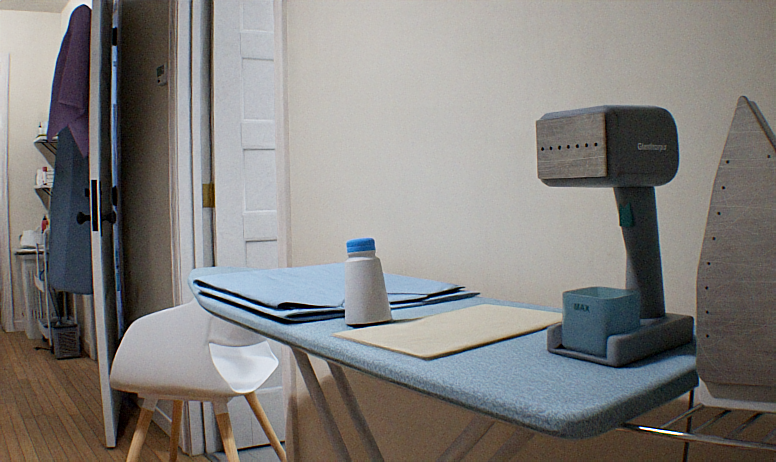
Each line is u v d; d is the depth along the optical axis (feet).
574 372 1.995
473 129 3.958
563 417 1.645
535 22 3.537
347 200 5.096
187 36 8.467
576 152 2.096
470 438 2.407
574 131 2.102
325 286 3.660
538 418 1.702
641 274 2.247
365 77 4.890
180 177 8.354
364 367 2.393
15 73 15.820
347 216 5.097
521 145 3.640
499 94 3.776
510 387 1.894
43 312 14.876
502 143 3.761
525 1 3.593
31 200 15.951
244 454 8.330
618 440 3.037
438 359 2.269
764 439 1.360
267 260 8.790
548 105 3.475
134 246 10.132
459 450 2.456
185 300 8.312
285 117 5.855
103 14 9.435
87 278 9.565
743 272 1.567
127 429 9.120
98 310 8.346
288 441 5.876
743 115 1.572
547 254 3.481
